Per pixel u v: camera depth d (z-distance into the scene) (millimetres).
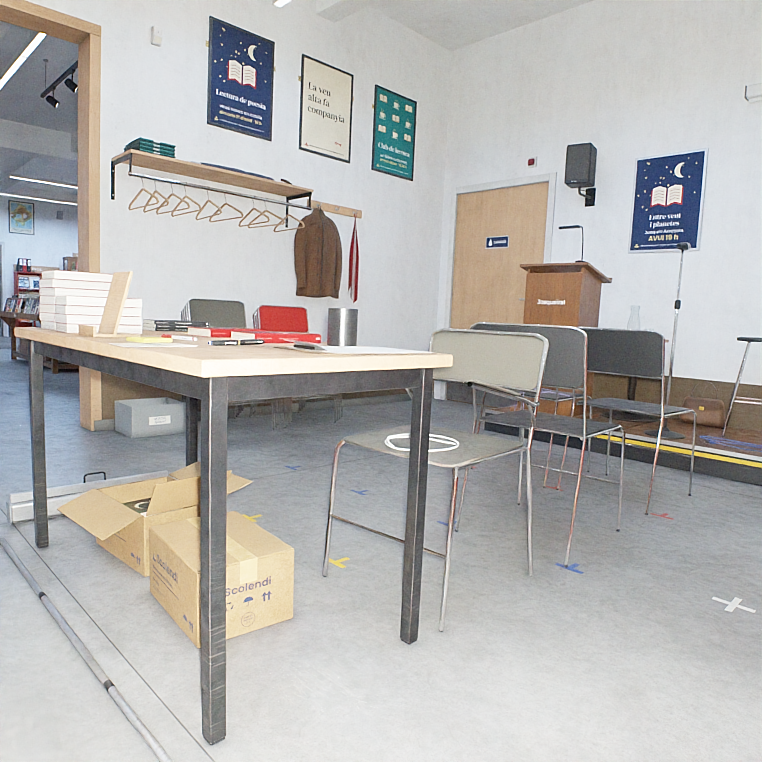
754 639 1548
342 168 4972
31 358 1852
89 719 1137
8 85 7012
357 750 1096
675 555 2127
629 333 2591
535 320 4235
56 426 3875
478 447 1736
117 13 3575
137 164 3730
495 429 4394
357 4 4415
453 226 5829
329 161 4868
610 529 2381
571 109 4879
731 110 4019
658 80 4359
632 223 4559
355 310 1538
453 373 2043
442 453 1642
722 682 1350
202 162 3852
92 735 1093
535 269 4261
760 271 3958
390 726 1167
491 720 1197
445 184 5891
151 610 1575
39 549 1923
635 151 4520
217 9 4025
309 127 4673
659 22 4322
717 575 1960
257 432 3997
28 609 1538
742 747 1132
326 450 3562
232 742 1100
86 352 1476
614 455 3741
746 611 1707
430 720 1190
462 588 1799
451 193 5823
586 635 1548
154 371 1179
